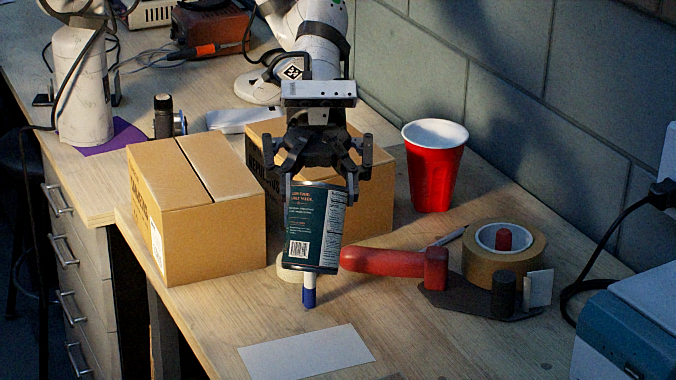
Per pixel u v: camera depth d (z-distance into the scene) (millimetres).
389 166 1449
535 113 1566
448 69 1766
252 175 1400
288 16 1425
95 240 1722
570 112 1490
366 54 2031
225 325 1305
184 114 2010
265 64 2220
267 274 1406
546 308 1347
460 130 1545
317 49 1347
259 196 1362
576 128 1485
